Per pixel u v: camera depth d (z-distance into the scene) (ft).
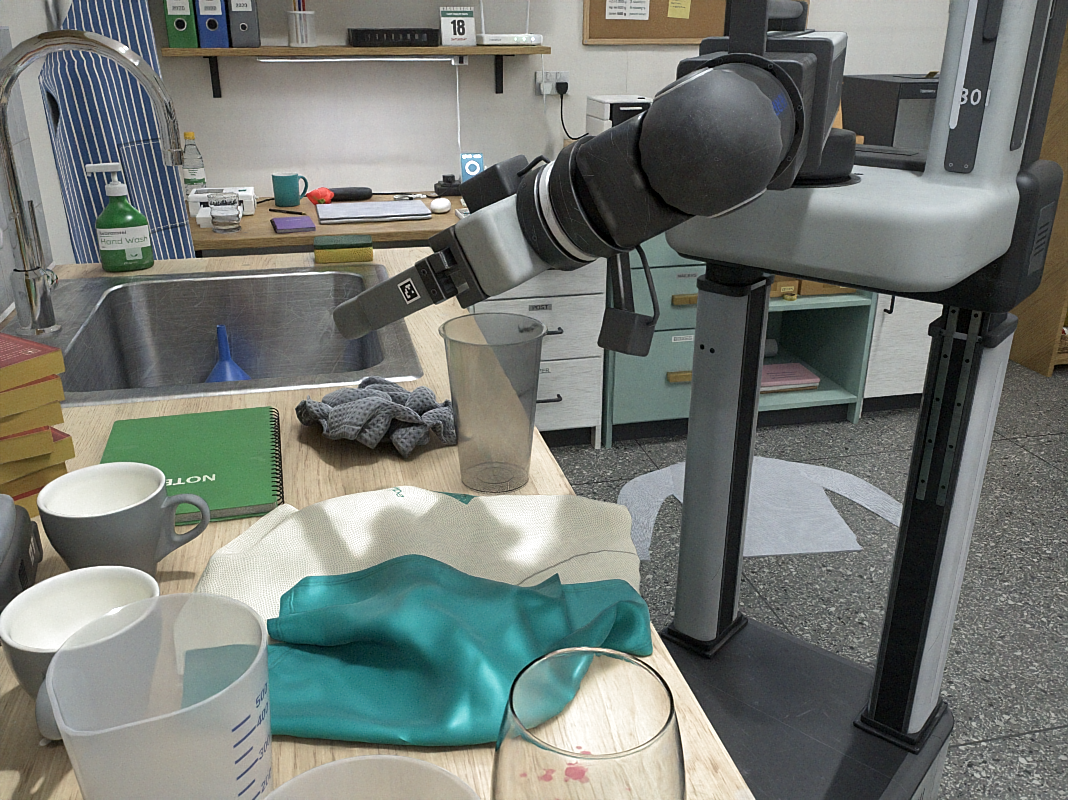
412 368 3.522
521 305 9.049
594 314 9.255
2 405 2.366
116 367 4.472
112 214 4.777
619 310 1.764
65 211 5.428
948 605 4.433
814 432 10.312
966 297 3.723
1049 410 10.907
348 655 1.951
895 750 4.611
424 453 2.869
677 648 5.350
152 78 3.647
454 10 9.451
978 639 6.890
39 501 2.059
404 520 2.291
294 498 2.600
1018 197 3.489
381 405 2.724
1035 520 8.522
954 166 3.378
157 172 5.944
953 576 4.356
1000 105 3.237
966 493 4.145
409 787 1.628
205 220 8.526
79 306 4.276
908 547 4.331
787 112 1.746
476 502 2.459
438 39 9.213
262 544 2.138
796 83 1.834
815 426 10.463
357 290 4.857
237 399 3.268
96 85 5.529
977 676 6.503
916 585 4.360
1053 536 8.260
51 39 3.521
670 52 10.434
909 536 4.312
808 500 8.821
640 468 9.480
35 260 3.996
